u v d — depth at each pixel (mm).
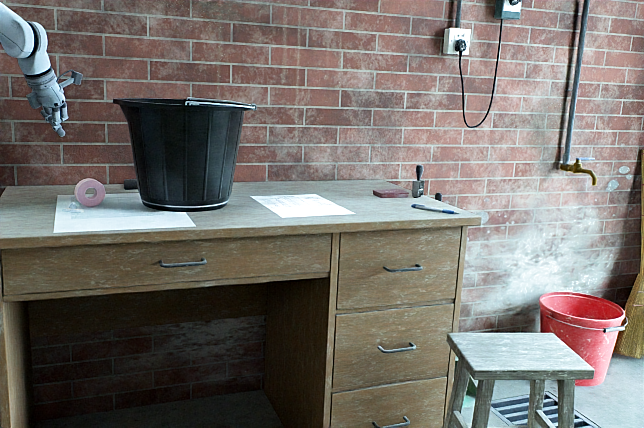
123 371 2021
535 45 2318
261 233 1437
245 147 2005
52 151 1802
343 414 1666
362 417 1690
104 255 1350
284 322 1941
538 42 2319
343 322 1604
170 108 1424
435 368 1744
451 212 1657
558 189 2506
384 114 2157
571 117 2411
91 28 1769
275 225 1449
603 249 2665
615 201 2630
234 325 2124
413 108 2192
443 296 1700
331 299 1576
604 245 2662
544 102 2388
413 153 2231
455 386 1656
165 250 1396
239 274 1472
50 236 1274
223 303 2057
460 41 2135
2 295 1295
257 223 1459
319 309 1642
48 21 1727
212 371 2134
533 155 2424
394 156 2206
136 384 2046
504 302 2533
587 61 2419
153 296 1966
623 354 2566
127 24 1801
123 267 1370
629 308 2597
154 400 2081
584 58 2411
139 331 2011
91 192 1734
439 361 1744
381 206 1724
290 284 1870
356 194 1889
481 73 2260
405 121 2192
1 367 1324
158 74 1861
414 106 2192
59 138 1801
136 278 1386
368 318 1628
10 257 1283
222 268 1453
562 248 2581
